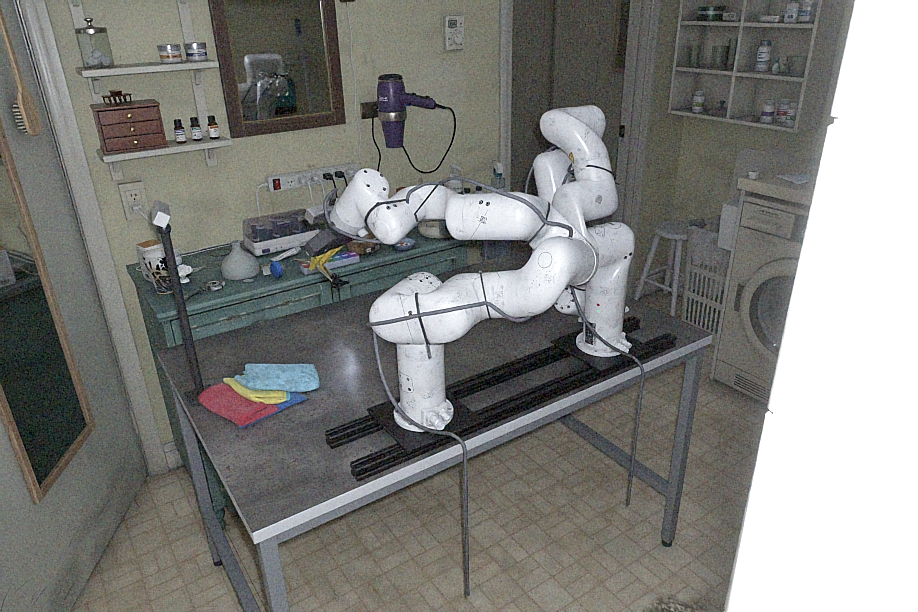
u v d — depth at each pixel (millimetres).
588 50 4298
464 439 1368
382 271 2163
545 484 2348
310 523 1221
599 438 2231
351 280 2108
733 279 2711
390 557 2059
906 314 199
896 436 211
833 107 203
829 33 2671
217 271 2052
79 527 1953
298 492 1233
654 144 3375
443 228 2244
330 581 1980
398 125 2327
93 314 2085
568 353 1660
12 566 1642
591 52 4281
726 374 2867
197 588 1967
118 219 2072
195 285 1956
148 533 2173
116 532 2180
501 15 2585
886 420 212
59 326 1872
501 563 2028
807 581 253
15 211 1703
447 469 2432
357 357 1686
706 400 2802
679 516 2192
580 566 2011
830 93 2804
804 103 2743
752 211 2556
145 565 2051
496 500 2279
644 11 3066
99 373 2107
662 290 3826
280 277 1997
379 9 2315
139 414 2316
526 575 1985
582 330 1716
